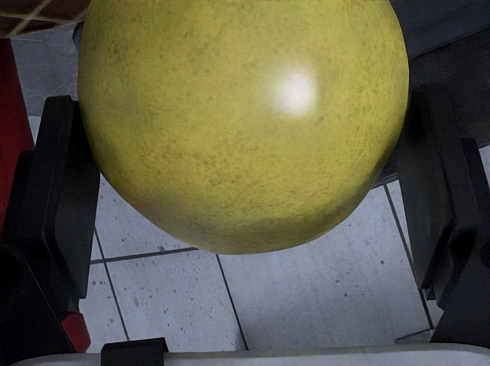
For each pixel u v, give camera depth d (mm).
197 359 111
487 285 124
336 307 700
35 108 520
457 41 635
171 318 635
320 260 708
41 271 135
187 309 665
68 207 144
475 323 120
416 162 154
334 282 701
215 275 738
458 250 135
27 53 420
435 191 138
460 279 125
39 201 135
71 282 147
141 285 612
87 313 532
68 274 145
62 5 301
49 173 139
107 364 109
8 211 144
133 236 628
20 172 150
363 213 690
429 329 648
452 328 119
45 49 424
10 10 286
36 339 120
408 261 670
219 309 720
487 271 126
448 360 109
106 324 548
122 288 585
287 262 723
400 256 673
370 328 685
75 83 499
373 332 683
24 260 130
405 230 672
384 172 664
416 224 156
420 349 111
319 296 708
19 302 124
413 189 158
